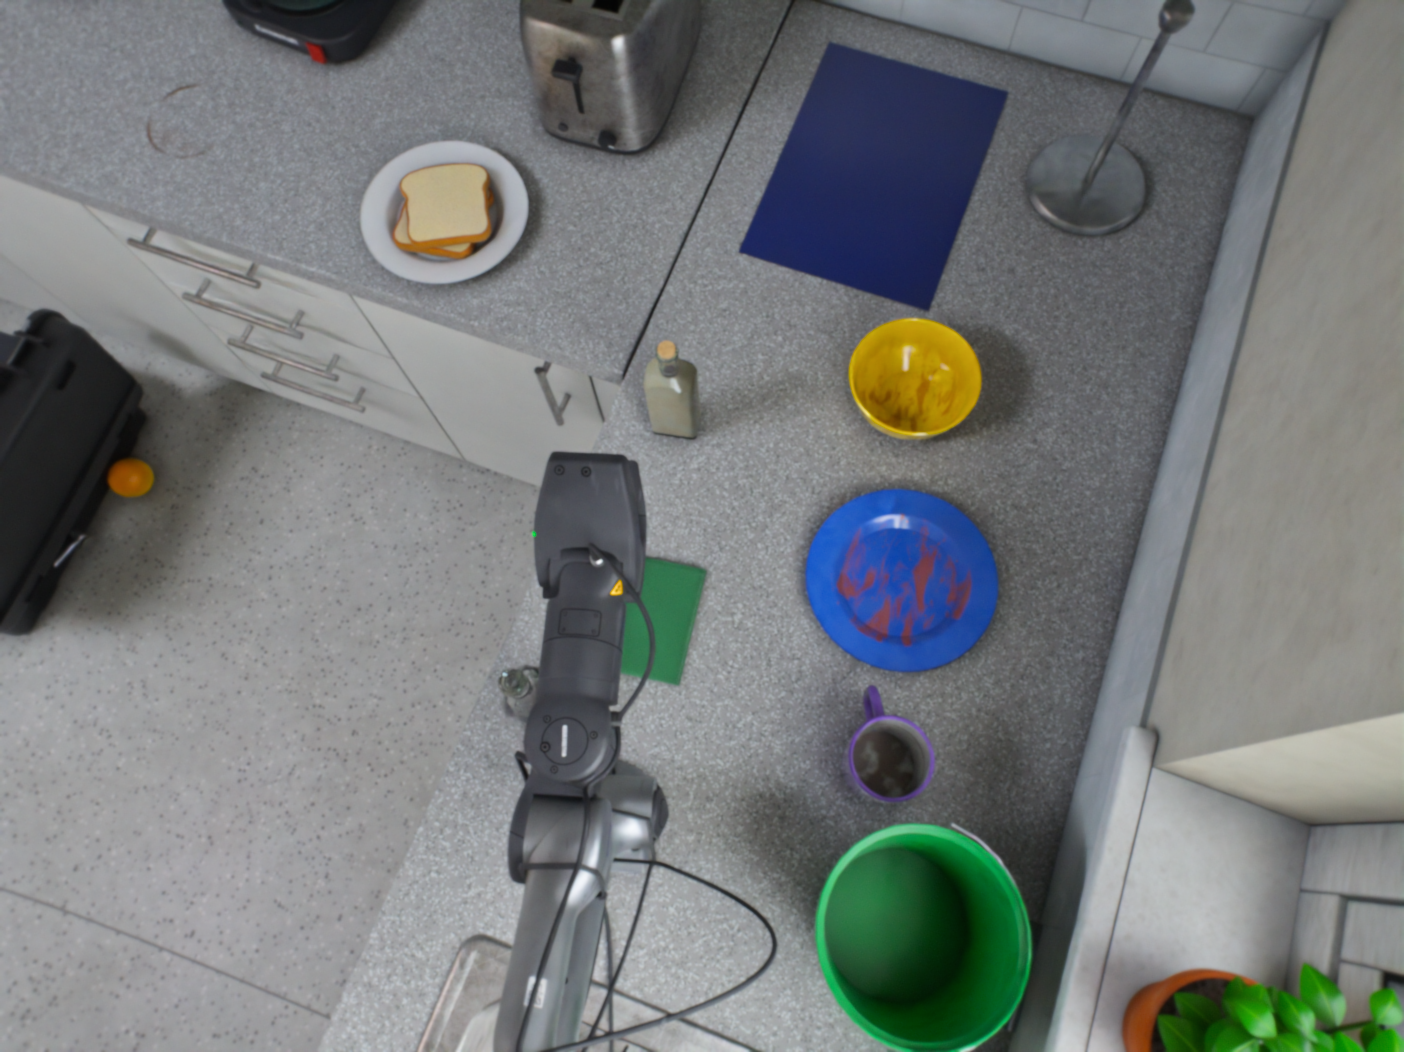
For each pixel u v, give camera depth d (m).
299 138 1.346
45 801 1.969
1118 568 1.141
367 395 1.843
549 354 1.255
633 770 1.067
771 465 1.188
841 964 1.012
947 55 1.372
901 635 1.115
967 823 1.057
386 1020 1.007
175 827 1.948
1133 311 1.244
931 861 1.038
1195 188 1.299
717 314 1.253
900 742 1.077
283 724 2.006
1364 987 0.751
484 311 1.259
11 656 2.059
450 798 1.073
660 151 1.331
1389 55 0.965
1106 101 1.344
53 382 1.747
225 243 1.306
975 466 1.183
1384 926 0.750
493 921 1.034
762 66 1.380
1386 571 0.626
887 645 1.102
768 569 1.147
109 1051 1.833
